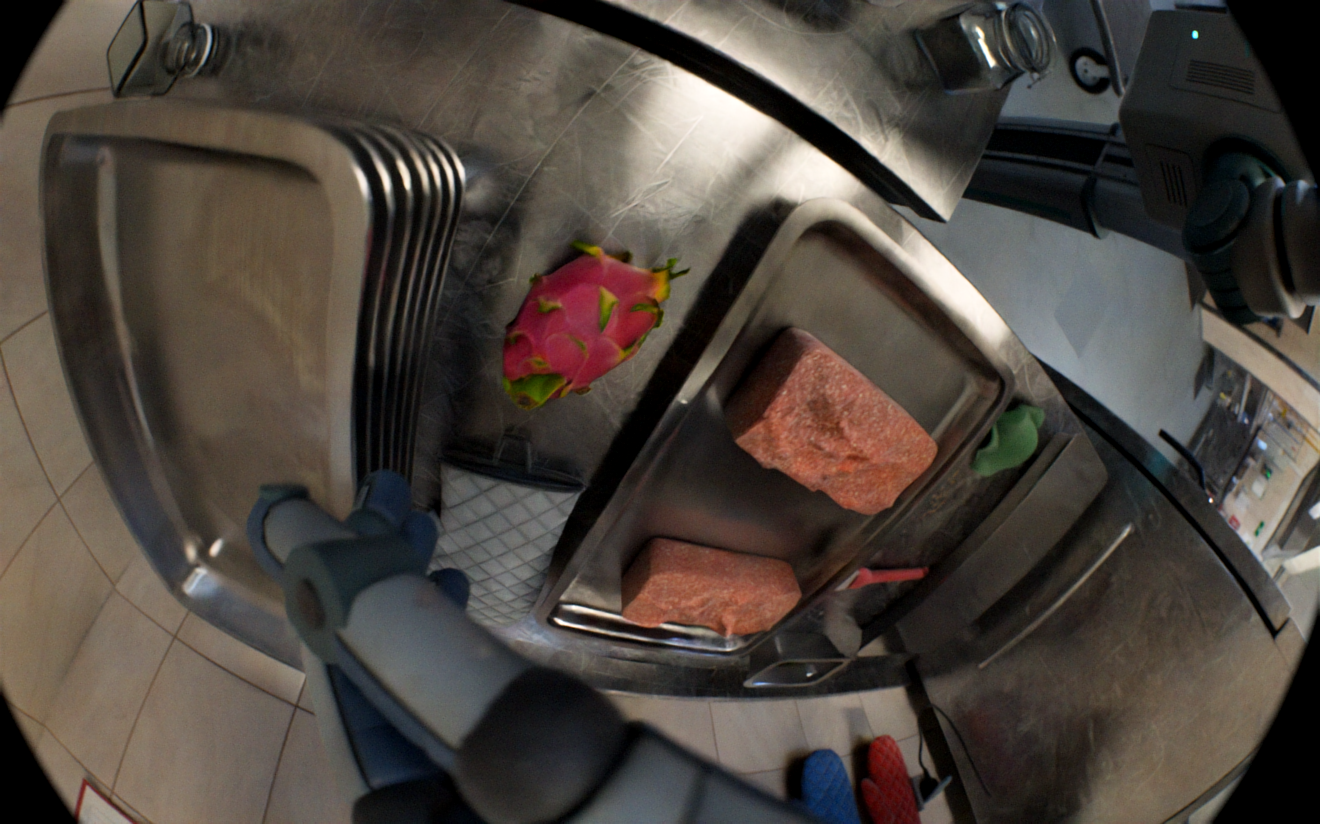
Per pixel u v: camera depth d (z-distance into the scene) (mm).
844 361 307
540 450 354
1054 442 403
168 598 280
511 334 213
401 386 205
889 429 293
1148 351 1420
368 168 107
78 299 96
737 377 325
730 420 317
